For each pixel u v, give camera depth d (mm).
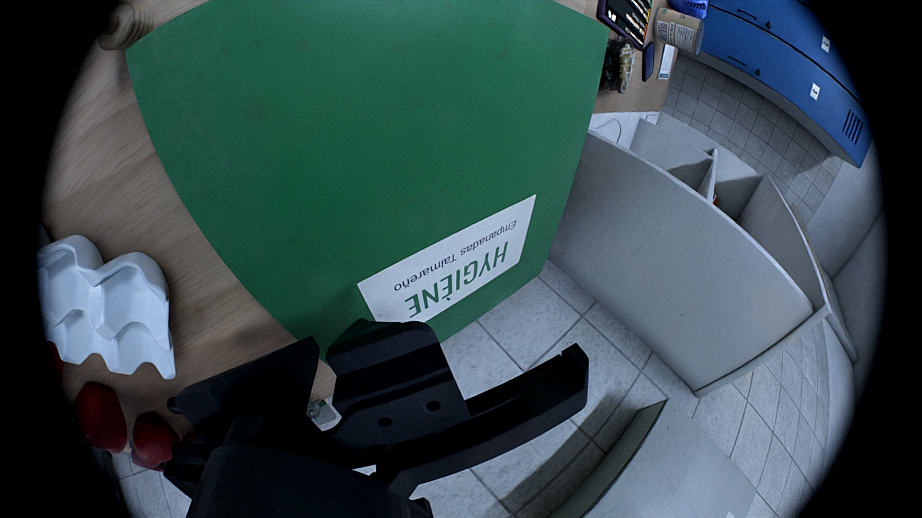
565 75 138
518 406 60
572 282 463
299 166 82
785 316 130
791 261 173
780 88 346
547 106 149
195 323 113
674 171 551
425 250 164
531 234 255
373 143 98
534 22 97
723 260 206
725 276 208
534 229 252
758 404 217
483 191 165
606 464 220
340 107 78
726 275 206
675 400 283
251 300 144
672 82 1131
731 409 237
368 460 52
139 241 62
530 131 155
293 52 54
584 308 422
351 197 107
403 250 151
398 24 68
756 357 172
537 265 327
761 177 427
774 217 281
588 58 139
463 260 201
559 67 130
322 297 130
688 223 237
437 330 254
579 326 397
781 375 235
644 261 318
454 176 140
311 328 137
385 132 98
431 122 109
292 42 51
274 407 70
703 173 473
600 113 413
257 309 151
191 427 137
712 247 216
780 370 244
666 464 167
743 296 188
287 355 93
